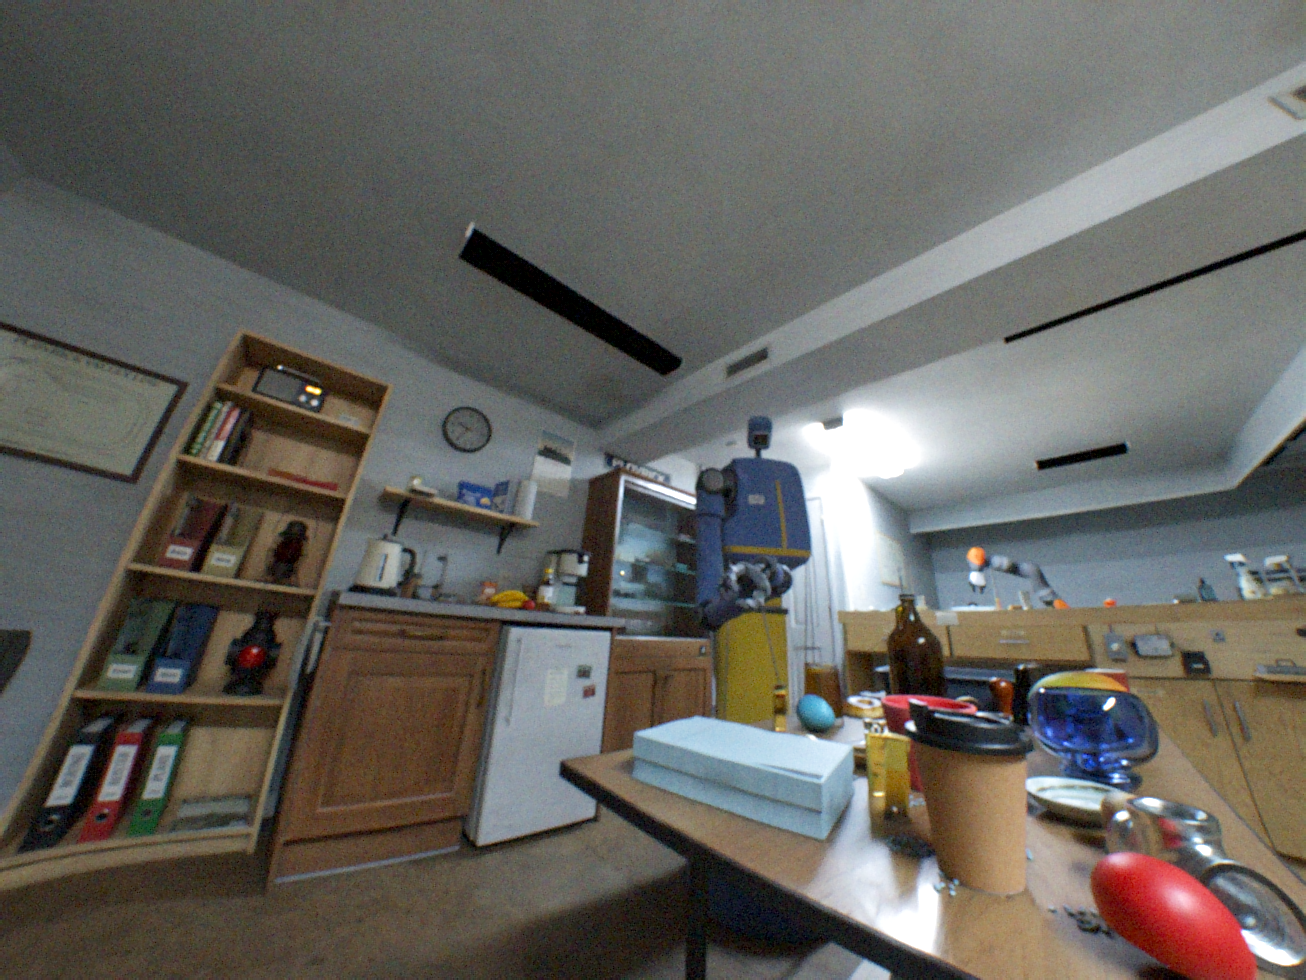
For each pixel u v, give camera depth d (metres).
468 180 1.320
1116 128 0.968
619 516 2.448
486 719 1.540
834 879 0.261
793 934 1.004
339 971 0.760
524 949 0.920
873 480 3.735
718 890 1.112
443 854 1.295
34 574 1.072
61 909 0.763
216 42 0.912
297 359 1.621
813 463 3.451
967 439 2.825
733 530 1.611
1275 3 0.702
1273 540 2.793
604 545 2.421
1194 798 0.348
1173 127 0.934
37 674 1.023
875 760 0.422
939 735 0.285
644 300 1.816
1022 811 0.249
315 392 1.638
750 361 1.996
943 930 0.204
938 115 1.026
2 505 1.054
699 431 2.544
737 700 1.556
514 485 2.417
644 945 0.973
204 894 0.885
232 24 0.879
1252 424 2.190
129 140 1.139
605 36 0.936
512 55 0.980
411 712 1.328
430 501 1.867
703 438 2.636
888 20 0.850
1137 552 3.477
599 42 0.948
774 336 1.920
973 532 4.649
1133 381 2.007
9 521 1.058
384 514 1.903
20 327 1.159
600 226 1.471
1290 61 0.774
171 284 1.508
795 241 1.468
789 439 3.047
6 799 0.925
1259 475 2.955
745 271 1.620
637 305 1.849
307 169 1.277
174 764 1.043
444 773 1.339
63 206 1.289
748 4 0.856
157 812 0.983
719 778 0.384
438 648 1.444
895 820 0.347
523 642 1.600
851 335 1.614
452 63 0.996
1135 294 1.407
